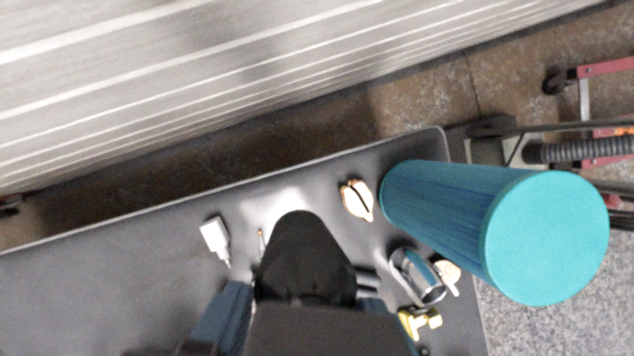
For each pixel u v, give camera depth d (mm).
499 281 268
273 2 246
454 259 332
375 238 552
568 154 793
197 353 83
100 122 423
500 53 1088
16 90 246
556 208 266
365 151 539
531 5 668
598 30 1127
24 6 157
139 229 498
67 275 491
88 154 632
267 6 249
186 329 527
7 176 573
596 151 755
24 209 947
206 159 1000
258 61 391
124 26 208
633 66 997
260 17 265
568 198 267
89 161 727
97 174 961
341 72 692
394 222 496
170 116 538
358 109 1046
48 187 947
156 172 985
